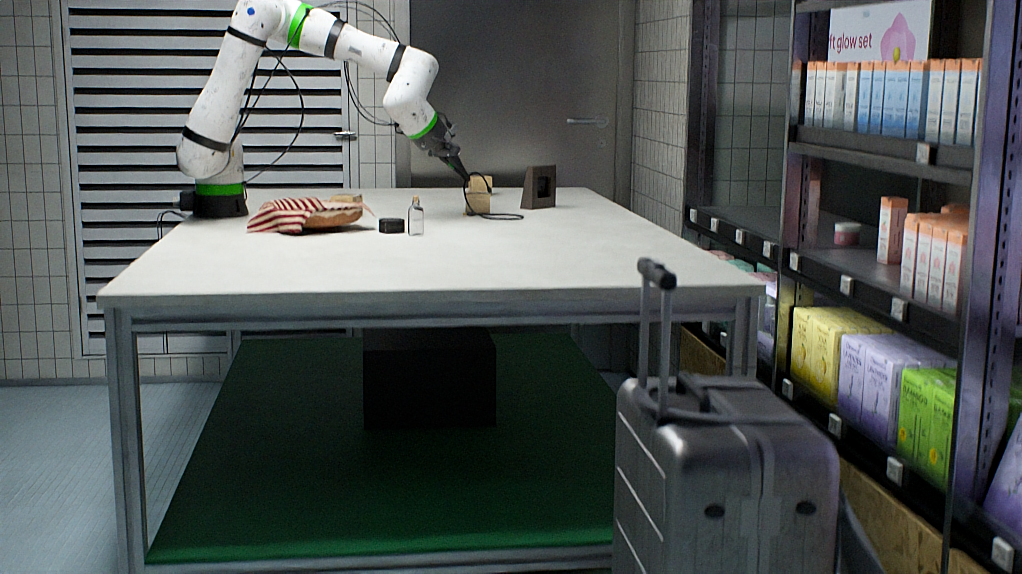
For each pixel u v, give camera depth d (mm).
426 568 2325
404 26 4233
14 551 2850
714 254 3650
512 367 3725
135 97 4174
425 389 3067
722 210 3604
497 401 3343
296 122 4258
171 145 4220
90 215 4233
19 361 4303
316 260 2525
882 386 2354
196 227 3029
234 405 3282
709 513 1653
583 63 4359
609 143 4429
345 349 3946
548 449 2924
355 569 2313
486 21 4288
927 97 2170
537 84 4354
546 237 2900
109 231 4252
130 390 2183
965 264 2035
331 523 2437
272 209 2929
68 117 4160
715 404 1849
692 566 1673
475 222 3173
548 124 4387
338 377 3588
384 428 3073
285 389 3450
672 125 3848
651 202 4153
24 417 3935
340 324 2209
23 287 4254
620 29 4330
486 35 4297
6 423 3868
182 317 2180
